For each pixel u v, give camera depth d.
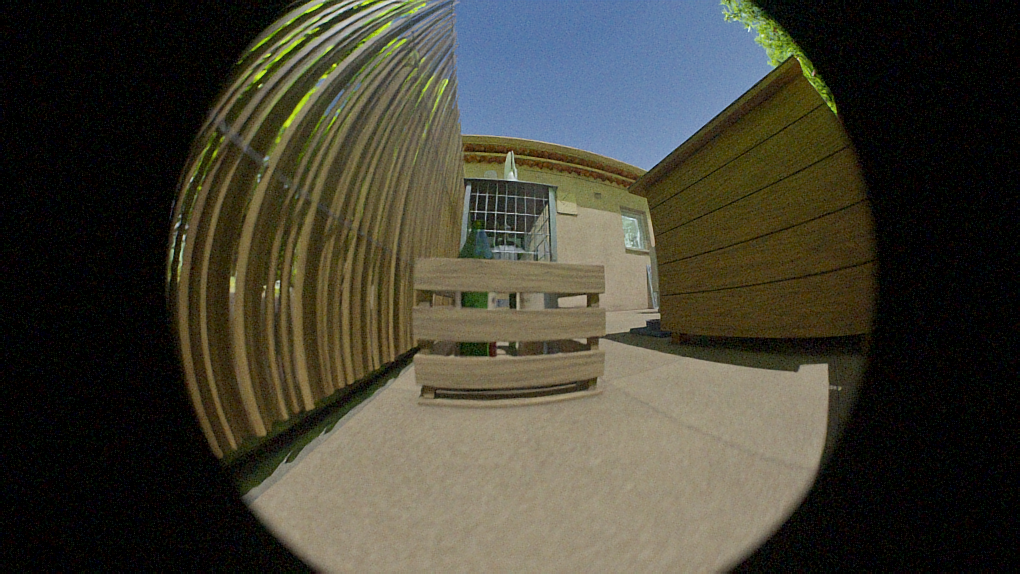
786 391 0.077
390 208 0.334
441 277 0.262
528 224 1.574
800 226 0.126
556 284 0.290
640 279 3.639
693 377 0.261
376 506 0.051
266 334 0.070
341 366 0.179
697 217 0.446
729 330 0.332
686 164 0.451
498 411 0.241
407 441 0.143
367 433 0.133
